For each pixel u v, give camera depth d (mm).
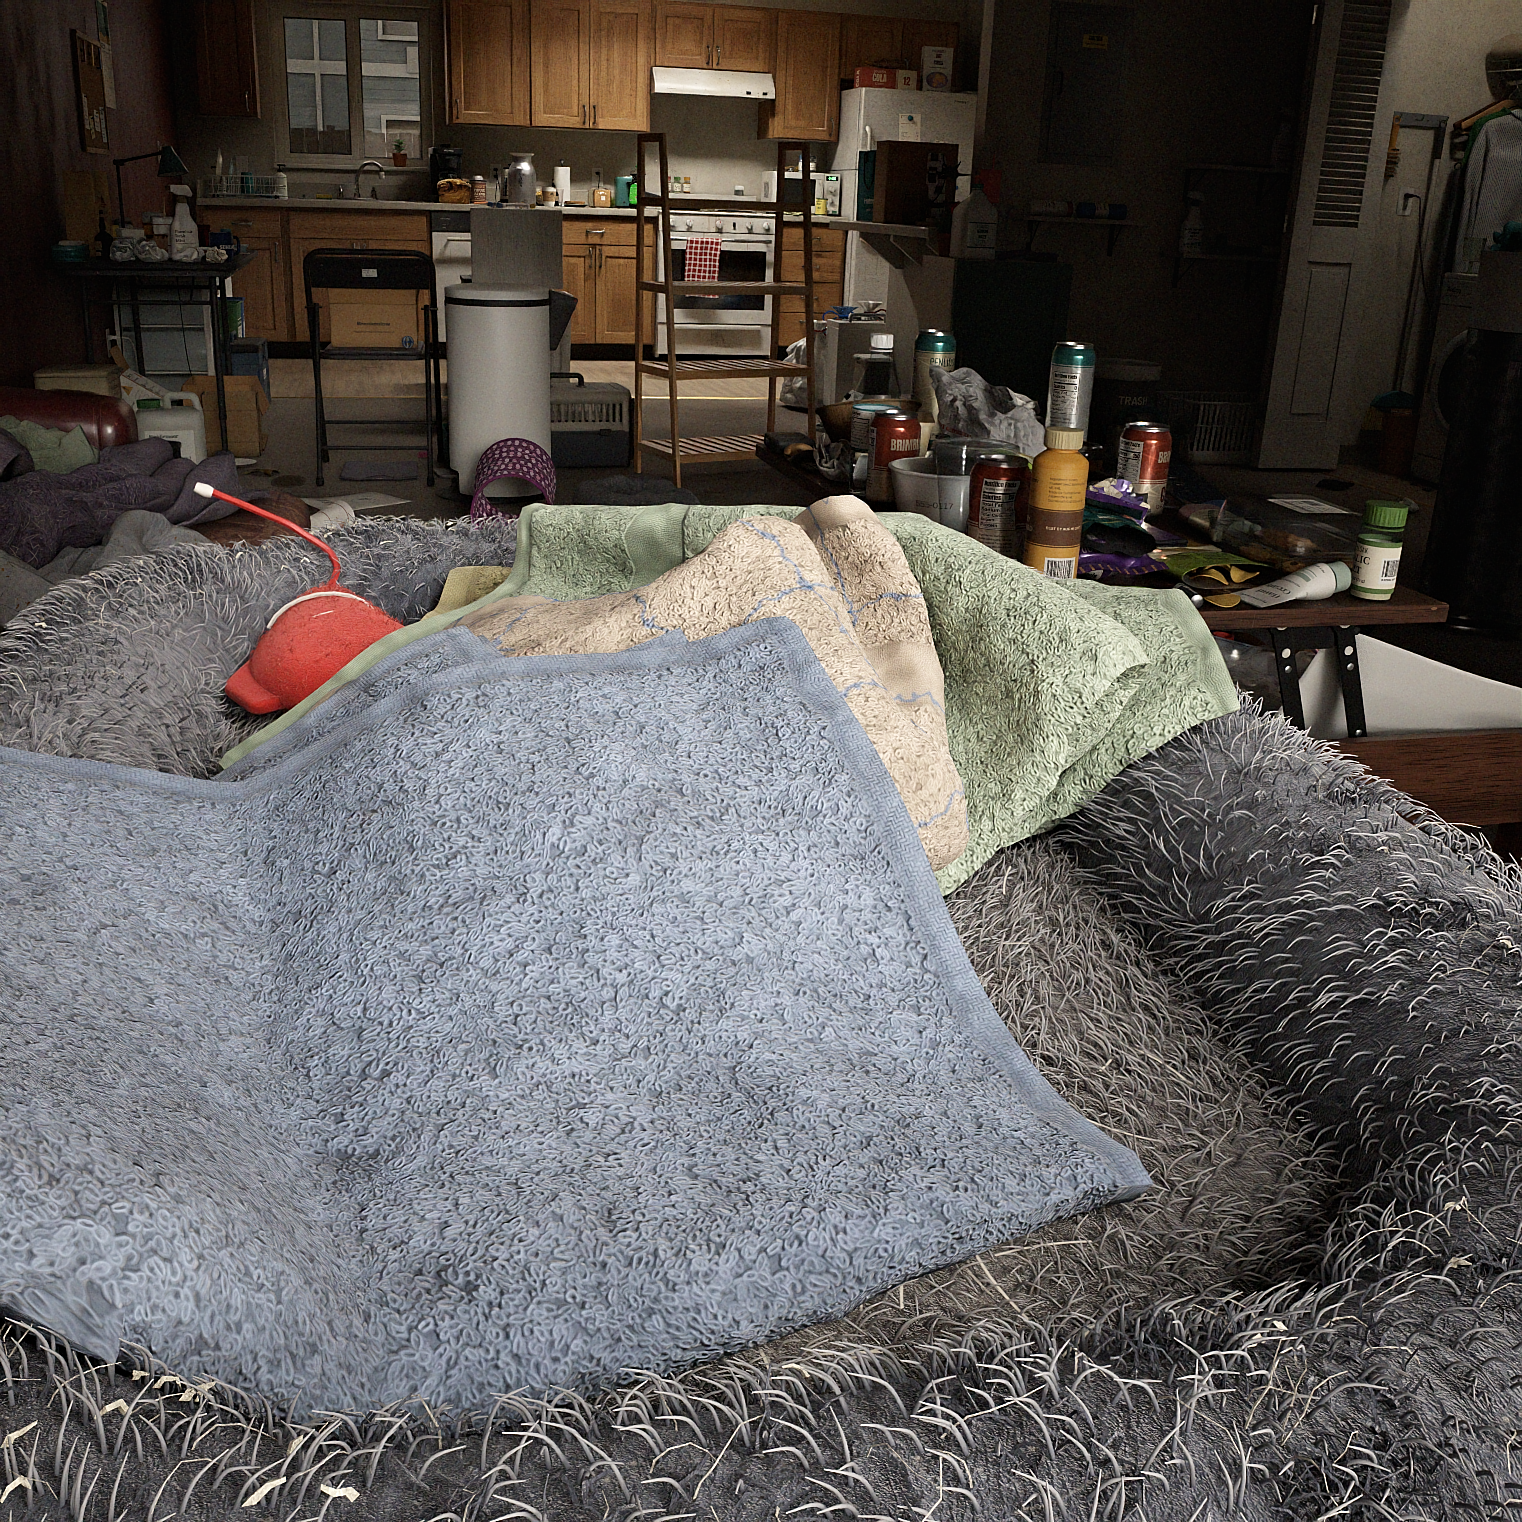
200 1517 145
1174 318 6432
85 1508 144
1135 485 1860
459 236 8735
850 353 7002
